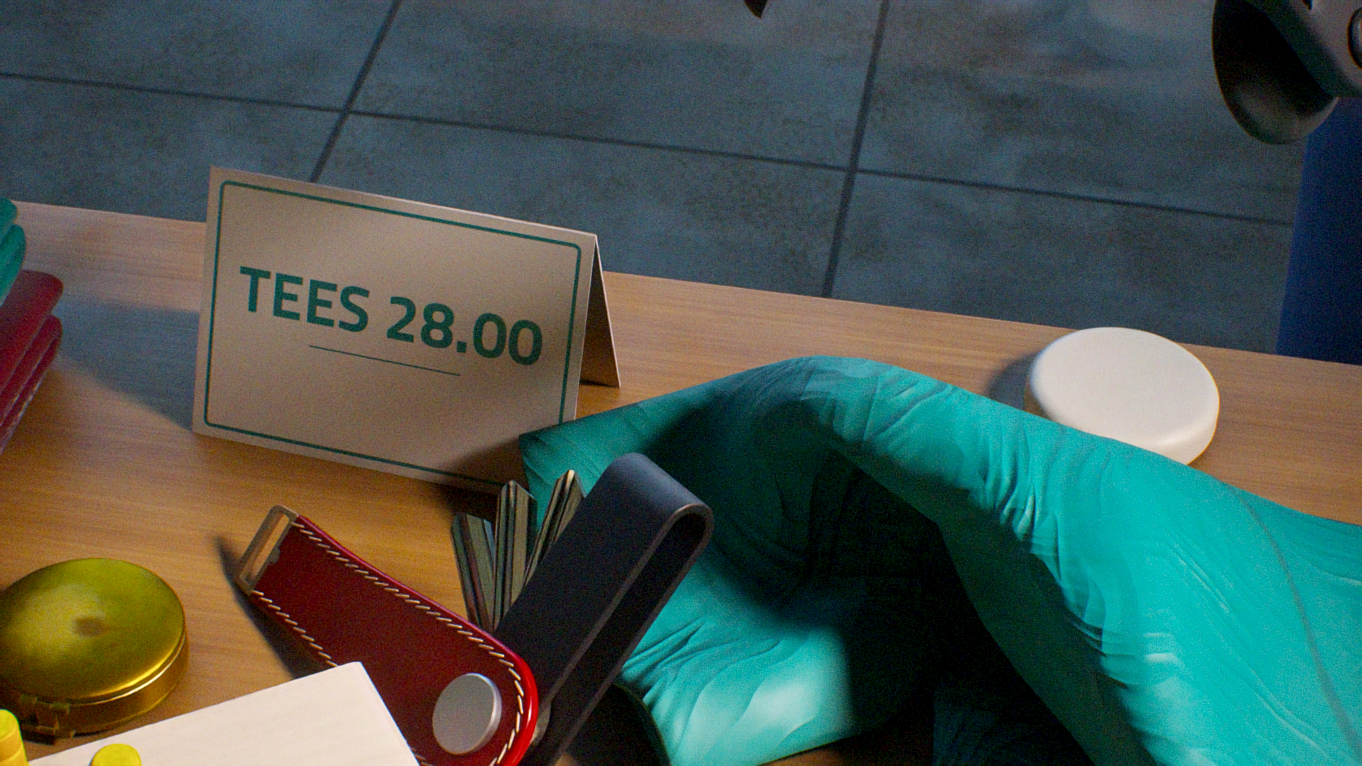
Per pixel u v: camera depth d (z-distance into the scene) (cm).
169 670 64.1
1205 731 57.6
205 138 218.1
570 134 219.7
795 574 67.1
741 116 222.3
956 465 62.7
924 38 232.2
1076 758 62.9
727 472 67.7
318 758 58.5
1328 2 54.3
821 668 63.9
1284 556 65.1
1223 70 55.5
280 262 70.3
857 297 204.4
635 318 76.4
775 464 66.0
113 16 231.8
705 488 68.3
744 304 77.0
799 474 66.1
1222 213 214.1
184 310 76.1
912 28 233.3
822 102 224.2
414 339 70.0
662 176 215.6
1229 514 64.1
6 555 68.4
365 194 69.2
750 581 67.1
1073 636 59.5
